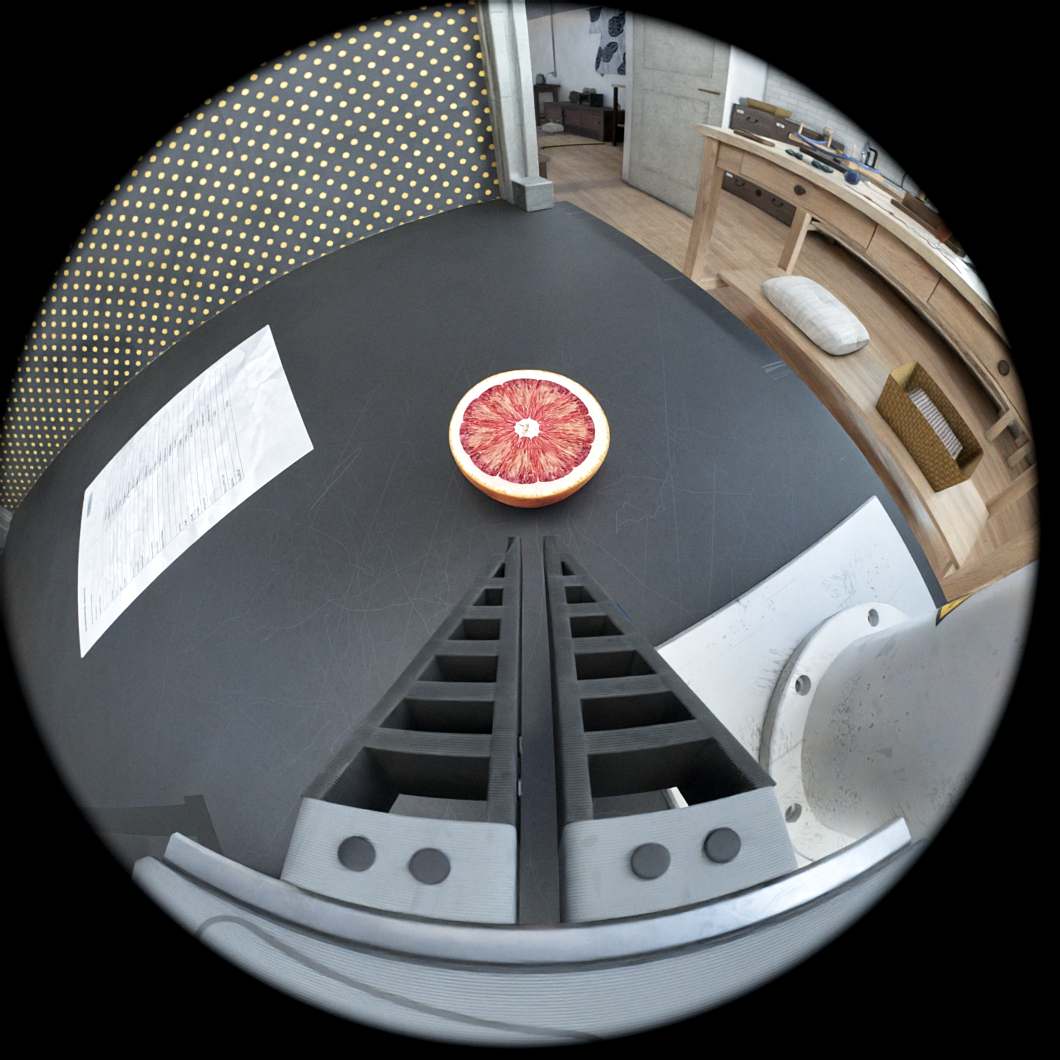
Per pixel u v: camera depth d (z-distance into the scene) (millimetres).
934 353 1382
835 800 82
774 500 185
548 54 2973
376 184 316
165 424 266
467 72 221
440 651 61
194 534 207
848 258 1866
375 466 214
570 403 178
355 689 162
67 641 178
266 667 168
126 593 193
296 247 339
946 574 701
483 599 77
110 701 157
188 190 202
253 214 274
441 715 54
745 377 224
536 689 158
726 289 1555
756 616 145
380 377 246
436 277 300
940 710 50
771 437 202
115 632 180
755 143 601
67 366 243
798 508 181
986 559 488
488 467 164
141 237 207
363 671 166
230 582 190
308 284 333
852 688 96
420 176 328
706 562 174
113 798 123
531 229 333
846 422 1169
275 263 342
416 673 56
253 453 230
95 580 201
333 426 231
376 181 313
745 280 1278
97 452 277
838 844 86
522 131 290
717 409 213
